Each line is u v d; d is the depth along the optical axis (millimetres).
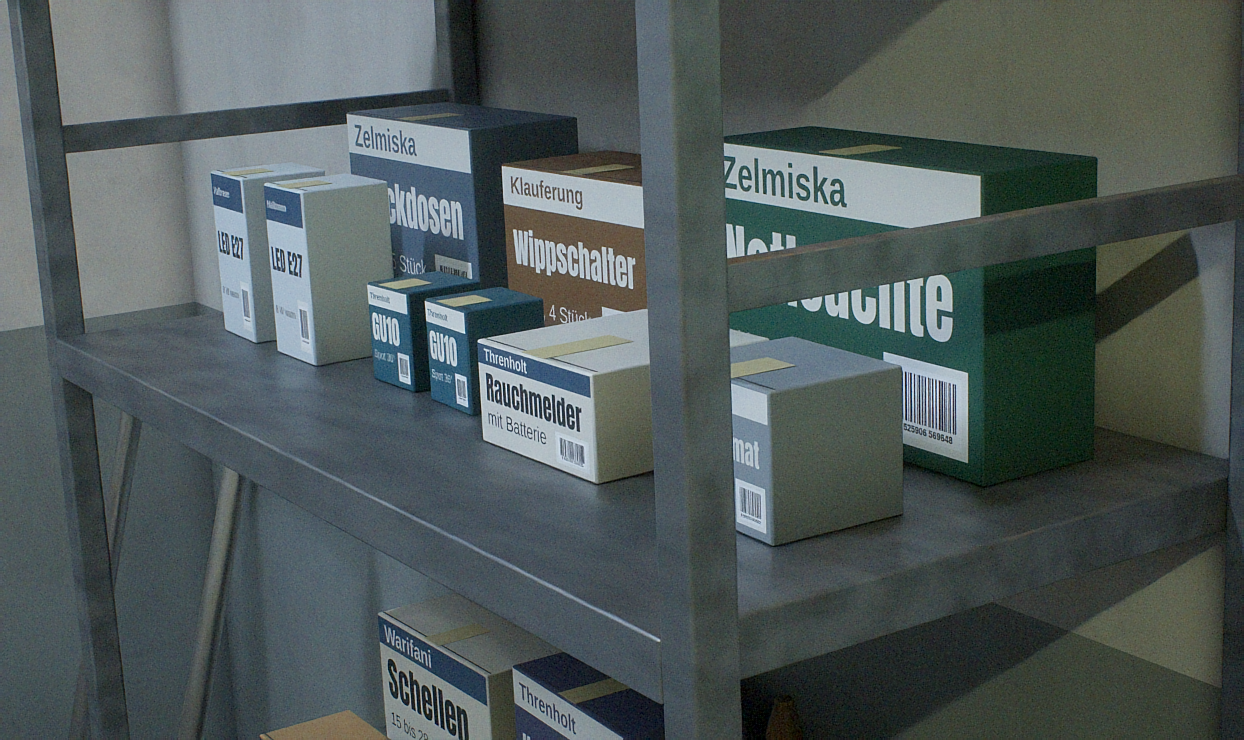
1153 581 1084
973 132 1146
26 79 1421
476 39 1625
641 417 1033
